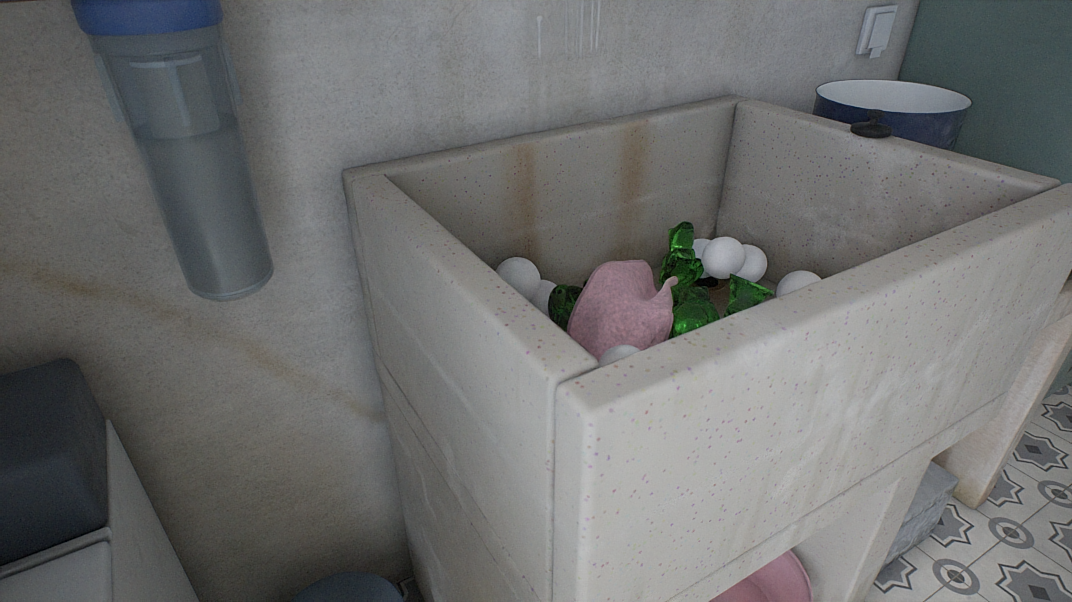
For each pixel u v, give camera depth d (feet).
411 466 3.084
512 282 2.959
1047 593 3.917
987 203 2.474
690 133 3.349
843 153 2.942
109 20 1.710
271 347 2.853
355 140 2.613
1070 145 3.570
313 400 3.100
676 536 1.744
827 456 2.028
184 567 3.170
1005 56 3.718
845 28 3.805
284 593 3.607
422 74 2.627
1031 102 3.672
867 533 3.311
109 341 2.486
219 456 2.977
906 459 2.445
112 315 2.447
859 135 2.839
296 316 2.845
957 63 3.946
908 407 2.195
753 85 3.634
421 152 2.786
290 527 3.402
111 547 2.026
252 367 2.851
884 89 3.710
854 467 2.198
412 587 4.042
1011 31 3.658
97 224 2.278
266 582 3.497
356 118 2.573
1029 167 3.772
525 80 2.881
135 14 1.708
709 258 3.315
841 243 3.086
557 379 1.424
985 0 3.725
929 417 2.355
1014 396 3.998
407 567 4.056
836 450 2.043
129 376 2.589
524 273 2.964
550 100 2.997
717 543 1.906
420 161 2.682
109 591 1.844
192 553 3.155
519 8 2.708
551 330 1.573
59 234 2.233
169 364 2.651
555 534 1.651
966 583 3.985
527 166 2.922
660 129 3.230
